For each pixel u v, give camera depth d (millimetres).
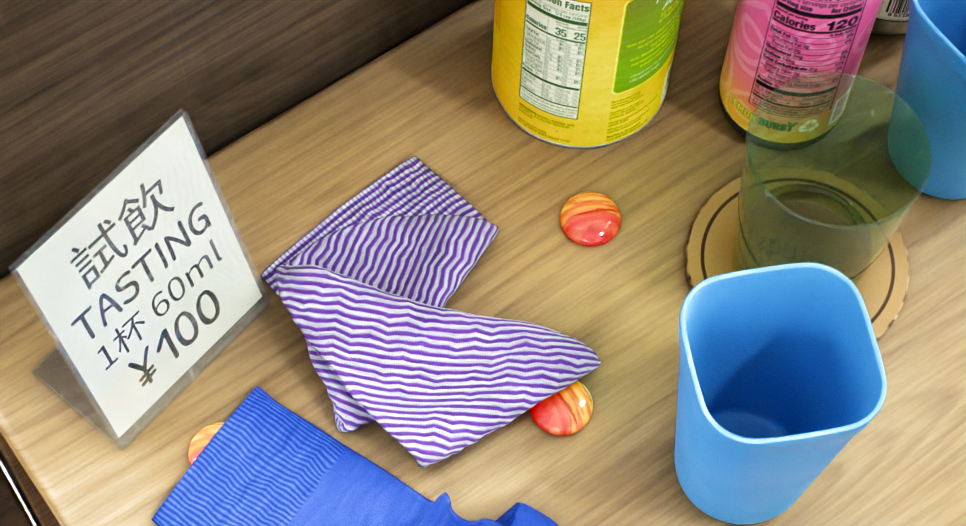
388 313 705
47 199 719
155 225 658
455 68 776
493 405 692
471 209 742
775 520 687
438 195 745
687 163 754
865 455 698
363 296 704
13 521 931
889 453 698
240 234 744
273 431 703
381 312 704
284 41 733
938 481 693
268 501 692
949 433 701
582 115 736
